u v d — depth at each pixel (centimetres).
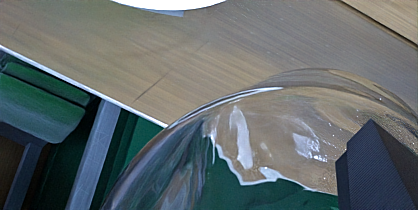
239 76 44.5
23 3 43.3
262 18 40.2
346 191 6.6
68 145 216.2
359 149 6.8
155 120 50.3
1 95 186.3
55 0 42.5
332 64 41.9
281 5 39.1
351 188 6.3
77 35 44.6
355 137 7.0
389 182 5.8
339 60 41.6
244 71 44.0
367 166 6.4
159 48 44.0
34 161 223.9
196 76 45.4
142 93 47.9
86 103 191.3
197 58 44.0
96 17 42.9
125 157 174.5
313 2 38.5
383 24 38.7
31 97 185.9
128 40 44.0
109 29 43.5
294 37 40.8
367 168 6.3
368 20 38.8
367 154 6.5
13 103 187.6
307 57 41.9
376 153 6.4
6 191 222.7
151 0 38.8
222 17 40.8
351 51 40.8
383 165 6.1
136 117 180.0
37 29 44.9
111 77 47.2
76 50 45.8
